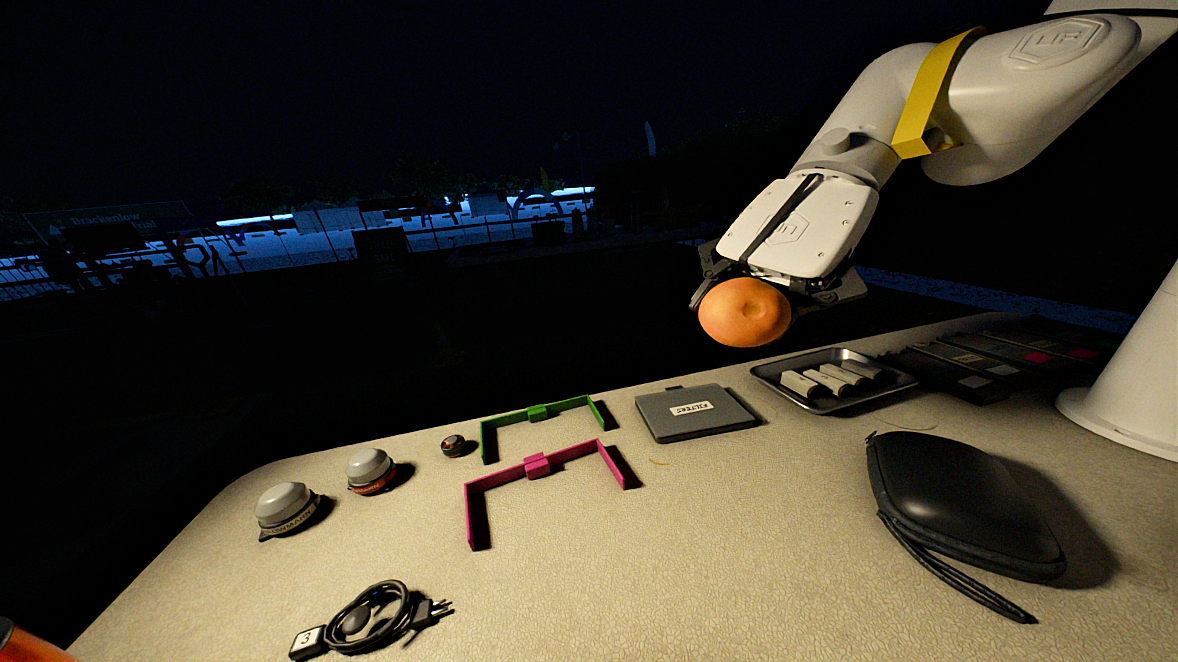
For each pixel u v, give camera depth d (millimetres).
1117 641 185
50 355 3001
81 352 3007
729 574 234
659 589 229
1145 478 272
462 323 2764
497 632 215
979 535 215
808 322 2157
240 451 1448
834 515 267
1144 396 296
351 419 1600
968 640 191
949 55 241
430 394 1750
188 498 1016
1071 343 450
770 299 246
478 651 207
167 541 875
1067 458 296
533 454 363
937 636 193
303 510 301
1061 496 264
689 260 4002
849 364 433
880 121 267
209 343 2907
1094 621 193
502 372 1905
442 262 6123
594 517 285
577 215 1920
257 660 213
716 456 336
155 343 3050
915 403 383
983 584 215
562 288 3553
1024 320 517
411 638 216
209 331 1727
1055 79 209
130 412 1869
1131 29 195
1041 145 258
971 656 184
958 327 546
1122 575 212
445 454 366
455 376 1912
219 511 329
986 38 238
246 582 260
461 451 370
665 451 349
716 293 262
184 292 5644
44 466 766
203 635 229
